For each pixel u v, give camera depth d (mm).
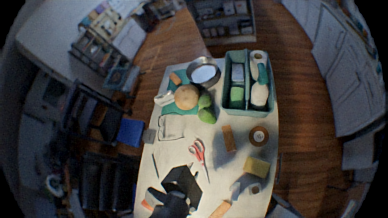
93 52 1965
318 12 543
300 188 685
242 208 375
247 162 425
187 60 1899
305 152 804
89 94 1252
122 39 2267
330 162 585
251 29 1355
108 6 1823
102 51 2172
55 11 725
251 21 1364
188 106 585
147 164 639
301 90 1021
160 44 2483
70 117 1069
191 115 644
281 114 1061
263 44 1441
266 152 431
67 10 998
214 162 508
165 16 2989
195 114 635
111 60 2443
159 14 3148
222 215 382
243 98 558
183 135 619
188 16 2600
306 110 932
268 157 420
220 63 694
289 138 941
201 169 518
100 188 655
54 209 1423
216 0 1254
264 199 353
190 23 2389
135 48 2671
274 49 1340
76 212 624
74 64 1607
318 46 810
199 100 573
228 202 410
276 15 1537
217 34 1620
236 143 501
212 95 637
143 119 1805
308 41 1110
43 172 2357
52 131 3355
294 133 931
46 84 2275
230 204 395
